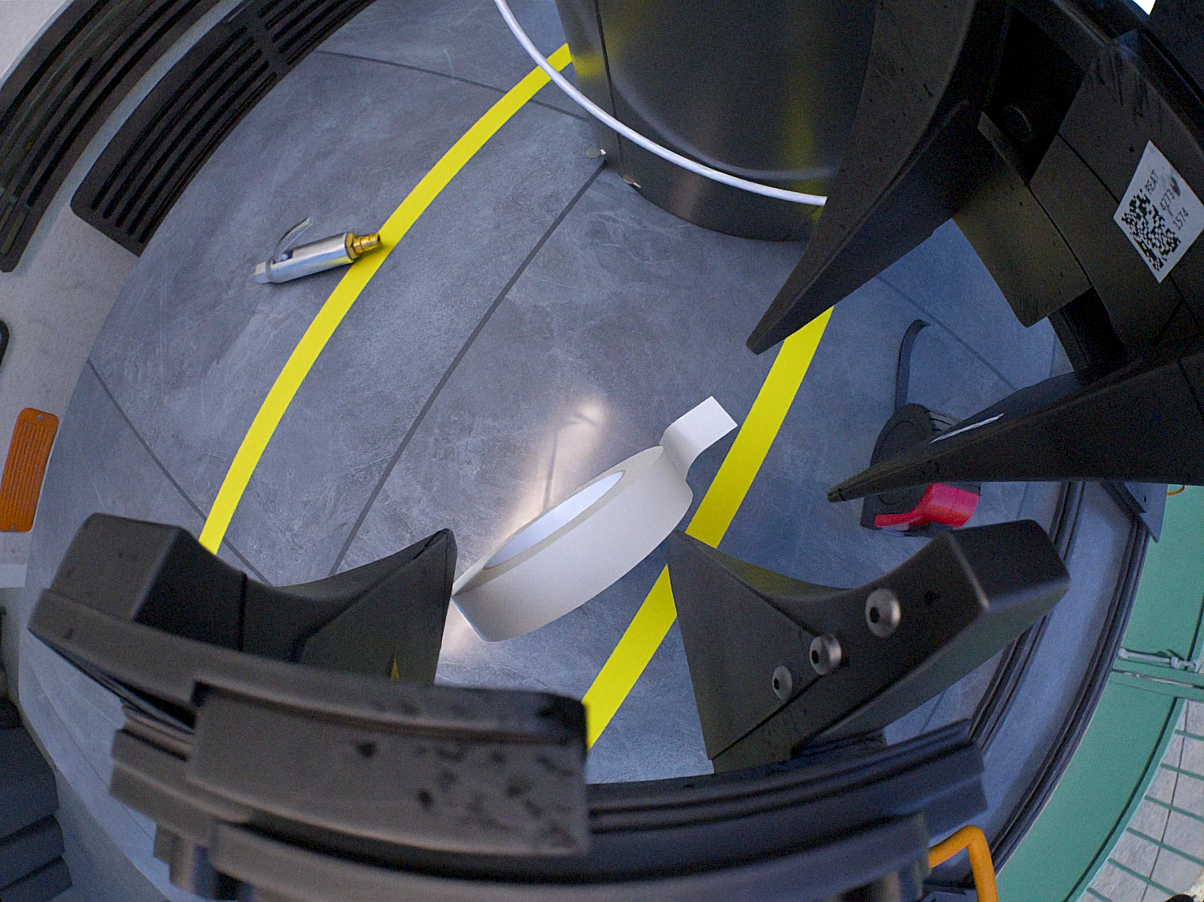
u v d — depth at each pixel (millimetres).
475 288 287
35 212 212
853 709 53
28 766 638
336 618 67
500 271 289
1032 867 645
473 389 277
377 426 273
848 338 285
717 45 134
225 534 261
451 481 269
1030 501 269
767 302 287
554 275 288
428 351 280
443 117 310
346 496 267
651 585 261
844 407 278
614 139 255
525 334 282
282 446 271
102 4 159
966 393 281
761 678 81
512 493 268
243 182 305
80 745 218
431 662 117
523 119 309
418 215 295
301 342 281
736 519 267
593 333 283
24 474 313
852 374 281
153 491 264
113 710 231
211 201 302
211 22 287
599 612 259
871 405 278
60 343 327
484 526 265
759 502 269
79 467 264
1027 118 55
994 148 67
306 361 279
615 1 136
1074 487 254
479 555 263
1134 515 264
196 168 400
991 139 67
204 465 268
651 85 179
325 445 271
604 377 279
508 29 329
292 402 275
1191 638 563
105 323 286
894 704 54
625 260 290
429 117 311
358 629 74
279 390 276
